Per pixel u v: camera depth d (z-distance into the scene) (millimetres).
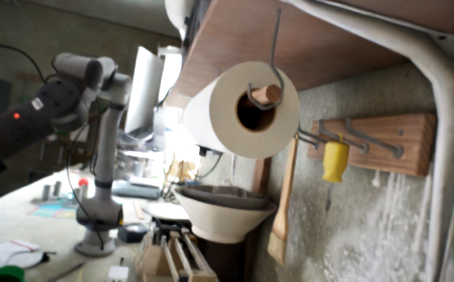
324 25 322
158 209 825
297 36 365
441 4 246
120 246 922
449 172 308
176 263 744
